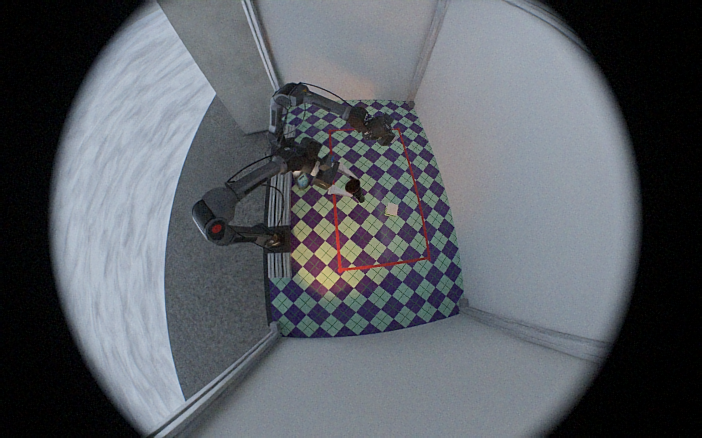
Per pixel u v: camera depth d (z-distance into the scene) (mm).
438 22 414
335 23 480
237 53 828
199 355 1104
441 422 145
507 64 253
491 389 172
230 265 1393
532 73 192
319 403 244
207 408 151
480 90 407
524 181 334
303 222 758
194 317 1226
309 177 819
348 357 452
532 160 292
